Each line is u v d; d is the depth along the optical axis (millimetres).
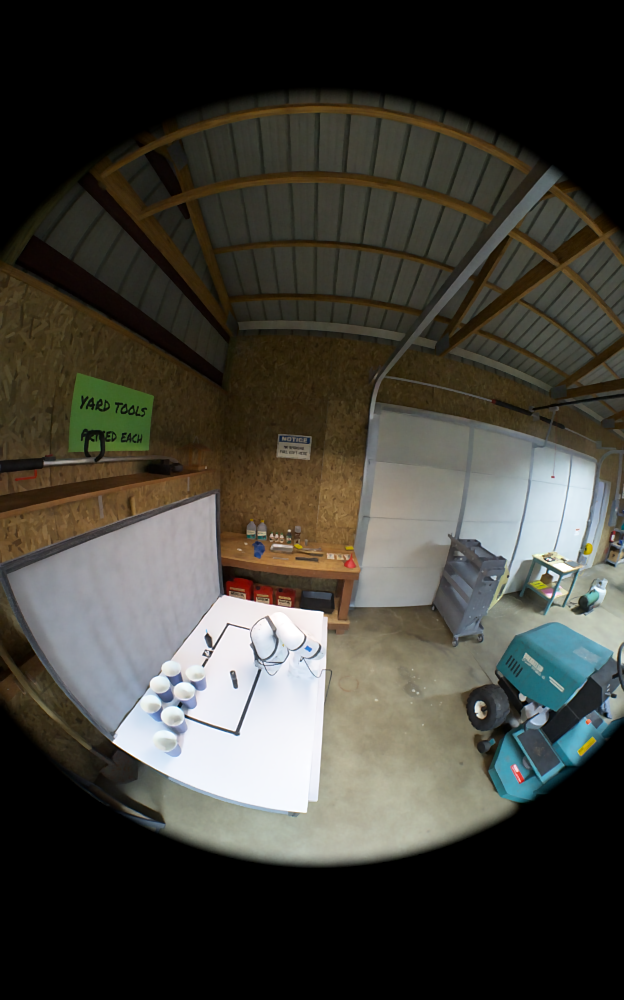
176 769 232
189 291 1292
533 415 2203
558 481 2302
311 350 2268
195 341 1671
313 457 2394
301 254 1478
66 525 600
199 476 1936
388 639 1936
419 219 957
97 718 229
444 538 2399
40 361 366
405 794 373
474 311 1753
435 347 2343
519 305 1405
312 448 2384
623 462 2283
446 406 2310
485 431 2255
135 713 385
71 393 569
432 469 2317
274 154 492
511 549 2417
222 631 1049
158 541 789
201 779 228
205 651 869
